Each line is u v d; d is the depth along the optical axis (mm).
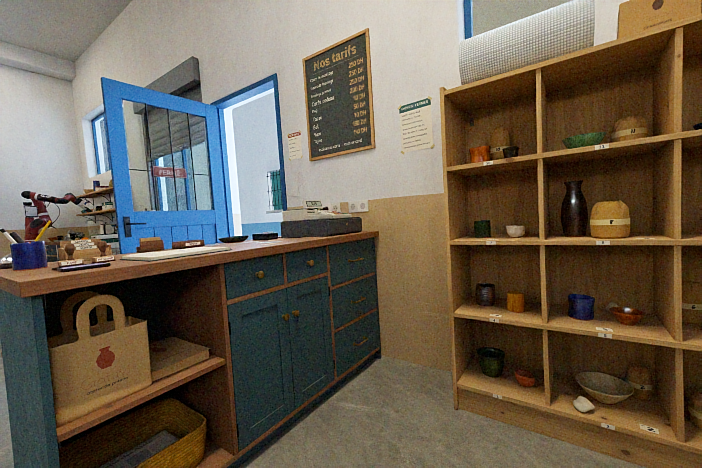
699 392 1332
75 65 5261
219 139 3213
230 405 1227
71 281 830
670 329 1158
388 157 2076
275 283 1420
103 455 1235
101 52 4615
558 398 1402
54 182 5245
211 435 1327
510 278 1703
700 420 1174
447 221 1521
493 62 1396
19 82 4958
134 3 3913
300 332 1555
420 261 2005
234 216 3387
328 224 1816
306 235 1891
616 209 1194
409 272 2056
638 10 1141
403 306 2102
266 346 1382
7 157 4834
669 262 1145
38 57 4941
